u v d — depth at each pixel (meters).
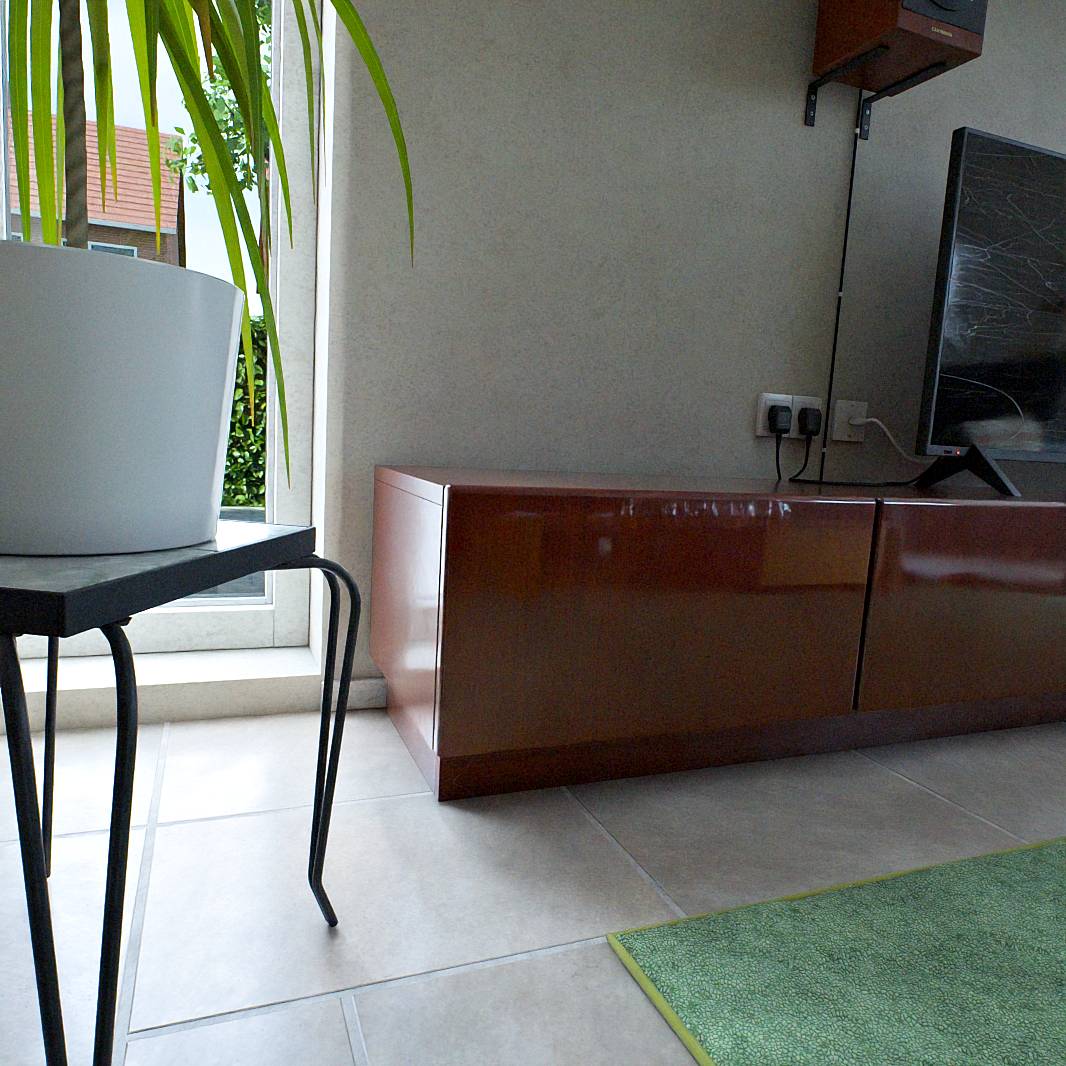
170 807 0.929
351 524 1.243
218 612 1.346
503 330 1.288
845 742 1.220
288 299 1.314
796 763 1.162
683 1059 0.593
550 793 1.021
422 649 0.932
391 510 1.095
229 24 0.506
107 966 0.392
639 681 0.955
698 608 0.971
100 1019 0.396
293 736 1.157
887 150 1.518
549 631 0.900
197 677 1.211
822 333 1.524
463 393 1.279
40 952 0.370
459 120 1.213
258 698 1.228
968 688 1.173
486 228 1.253
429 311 1.239
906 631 1.108
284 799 0.964
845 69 1.358
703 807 1.006
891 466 1.638
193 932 0.707
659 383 1.408
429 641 0.902
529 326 1.303
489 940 0.720
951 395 1.417
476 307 1.266
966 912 0.785
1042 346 1.485
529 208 1.274
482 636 0.870
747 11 1.366
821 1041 0.603
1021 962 0.708
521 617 0.884
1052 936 0.749
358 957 0.687
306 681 1.252
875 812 1.018
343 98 1.148
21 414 0.445
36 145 0.634
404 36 1.166
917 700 1.136
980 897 0.807
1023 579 1.183
